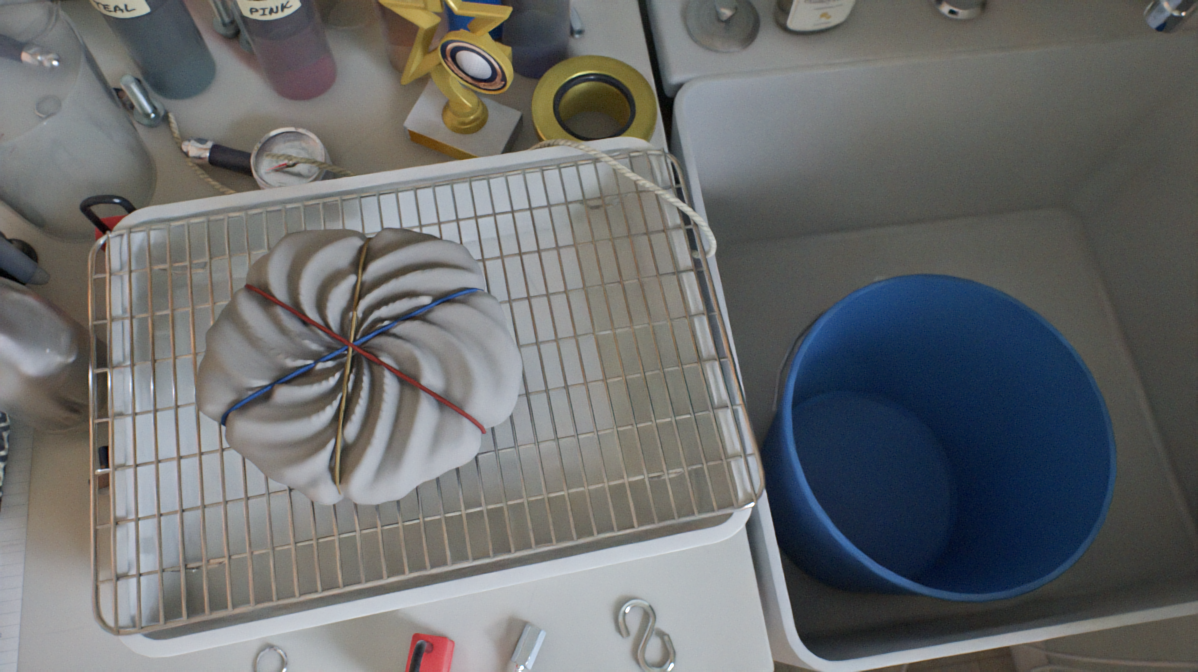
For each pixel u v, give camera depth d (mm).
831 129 921
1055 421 843
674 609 623
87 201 612
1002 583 771
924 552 987
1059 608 836
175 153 727
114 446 563
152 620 551
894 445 1028
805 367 896
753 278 1098
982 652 1492
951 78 875
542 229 718
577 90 729
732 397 728
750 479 577
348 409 538
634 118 711
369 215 670
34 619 598
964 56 849
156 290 650
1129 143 1033
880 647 717
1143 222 1044
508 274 702
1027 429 883
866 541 988
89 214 624
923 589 721
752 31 838
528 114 759
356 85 759
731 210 1036
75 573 610
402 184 649
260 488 634
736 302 1085
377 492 527
